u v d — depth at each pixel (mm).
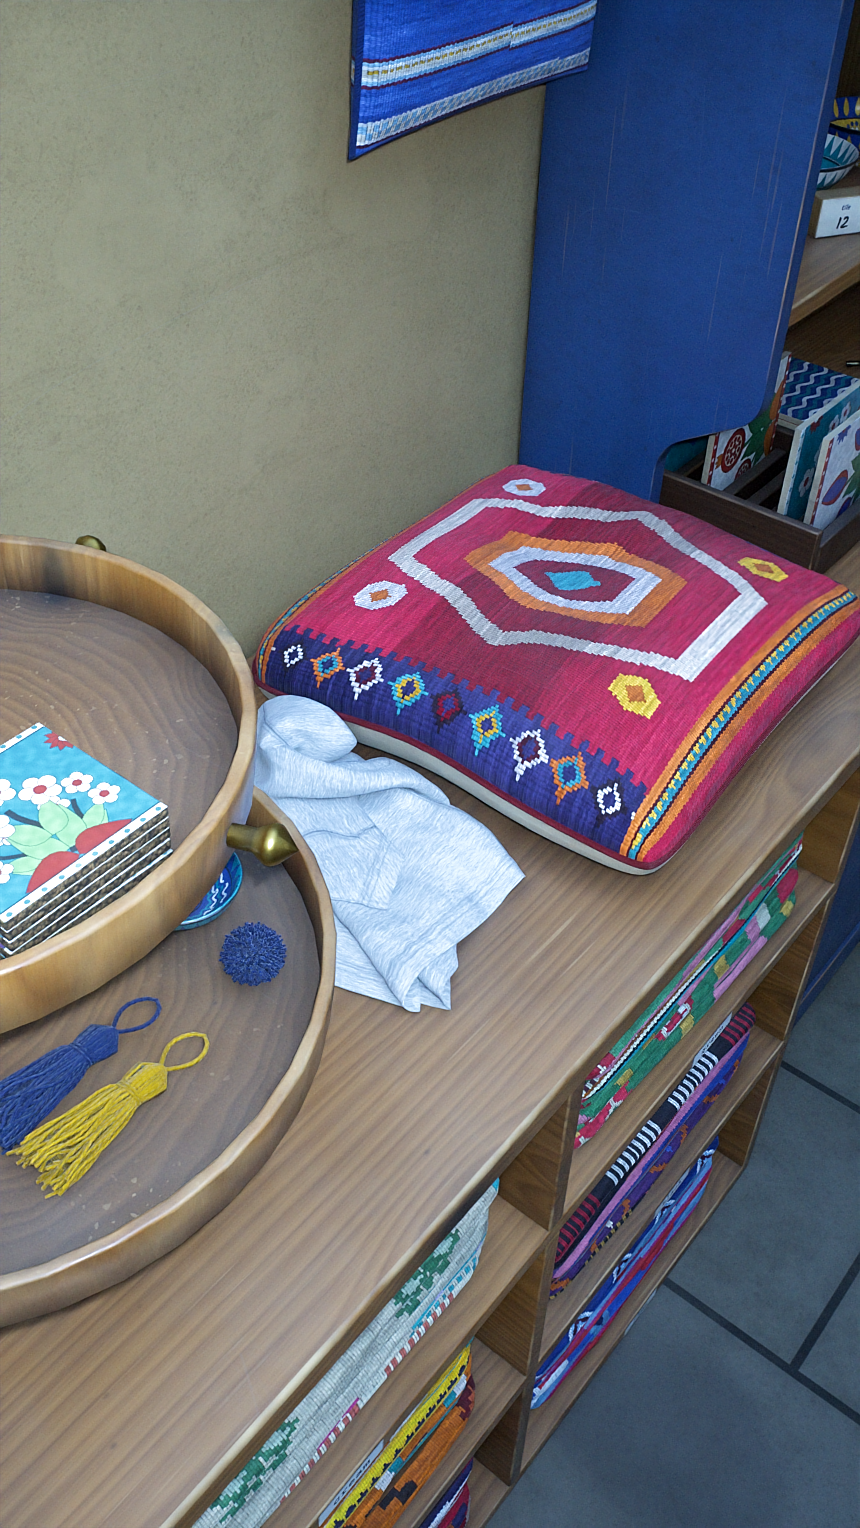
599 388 1355
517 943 996
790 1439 1607
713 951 1228
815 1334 1702
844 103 1523
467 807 1102
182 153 943
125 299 961
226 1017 781
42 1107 722
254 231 1029
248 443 1128
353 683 1085
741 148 1135
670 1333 1700
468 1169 857
